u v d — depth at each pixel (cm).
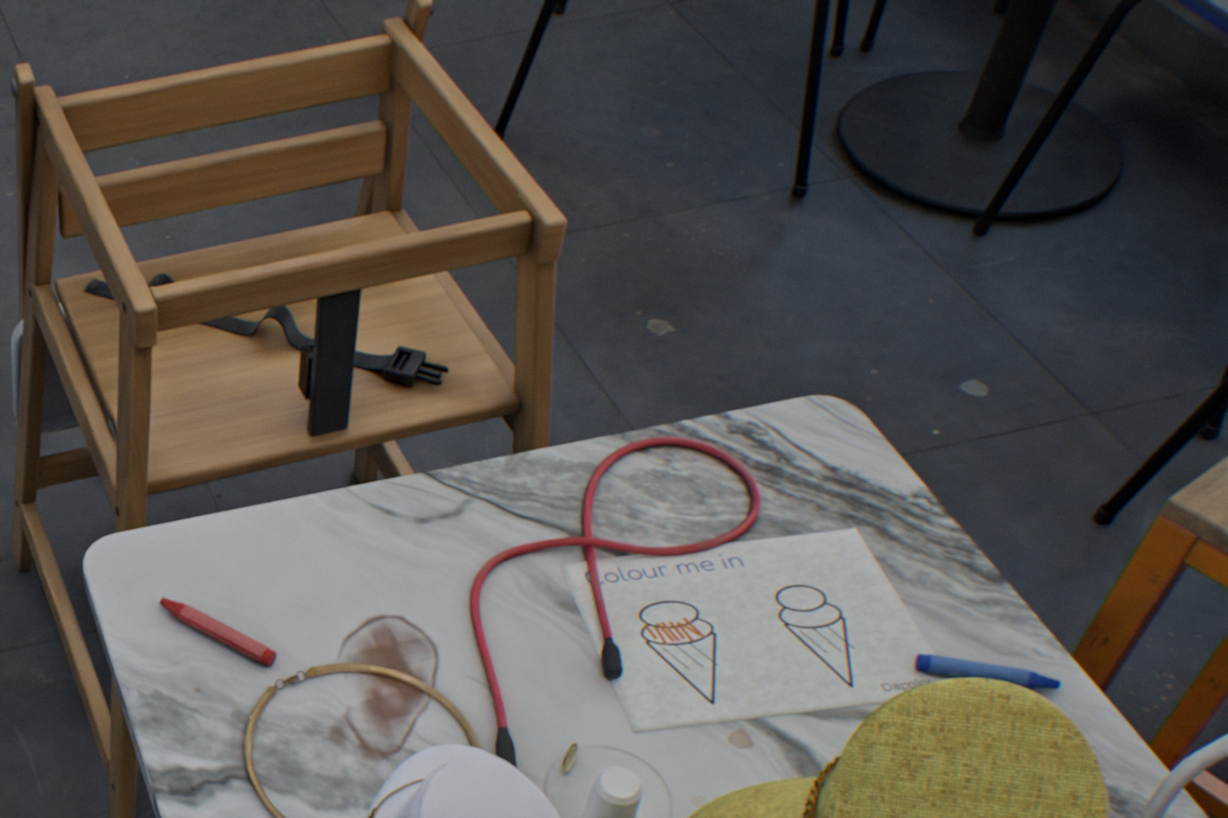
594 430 228.4
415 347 163.5
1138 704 190.4
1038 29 248.8
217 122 166.3
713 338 239.8
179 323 141.3
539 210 142.1
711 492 117.1
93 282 173.8
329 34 306.5
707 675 105.9
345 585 113.6
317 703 106.7
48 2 322.6
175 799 102.4
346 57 164.5
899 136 266.3
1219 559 110.9
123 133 164.6
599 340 241.4
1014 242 249.9
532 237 143.9
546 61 294.6
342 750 104.0
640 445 120.2
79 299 172.7
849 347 236.3
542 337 149.9
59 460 203.0
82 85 300.5
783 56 290.1
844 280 246.7
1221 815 166.5
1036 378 229.1
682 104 282.1
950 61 285.2
